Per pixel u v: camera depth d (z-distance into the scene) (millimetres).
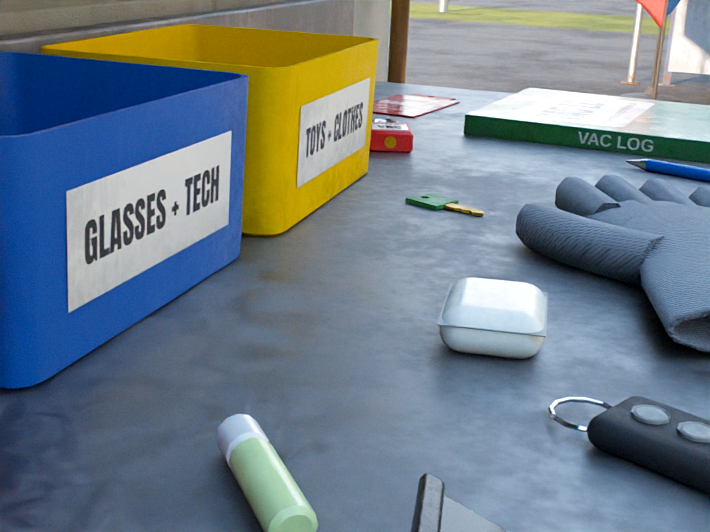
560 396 420
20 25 726
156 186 468
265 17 1019
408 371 437
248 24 984
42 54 592
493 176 800
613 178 686
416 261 584
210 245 534
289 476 323
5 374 399
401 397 413
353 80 713
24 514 321
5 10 709
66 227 406
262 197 608
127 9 854
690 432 363
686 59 8109
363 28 1434
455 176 794
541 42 11262
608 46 11137
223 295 517
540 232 591
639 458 363
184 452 362
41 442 365
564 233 575
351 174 745
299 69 603
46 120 600
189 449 365
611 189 671
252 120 594
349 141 724
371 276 555
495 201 724
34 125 604
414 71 8473
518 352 447
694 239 548
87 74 584
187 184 497
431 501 299
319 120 652
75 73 587
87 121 407
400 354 455
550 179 798
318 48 784
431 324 491
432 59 9330
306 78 618
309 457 363
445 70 8620
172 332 468
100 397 401
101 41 691
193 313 491
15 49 661
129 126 438
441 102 1127
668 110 1031
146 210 463
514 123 942
